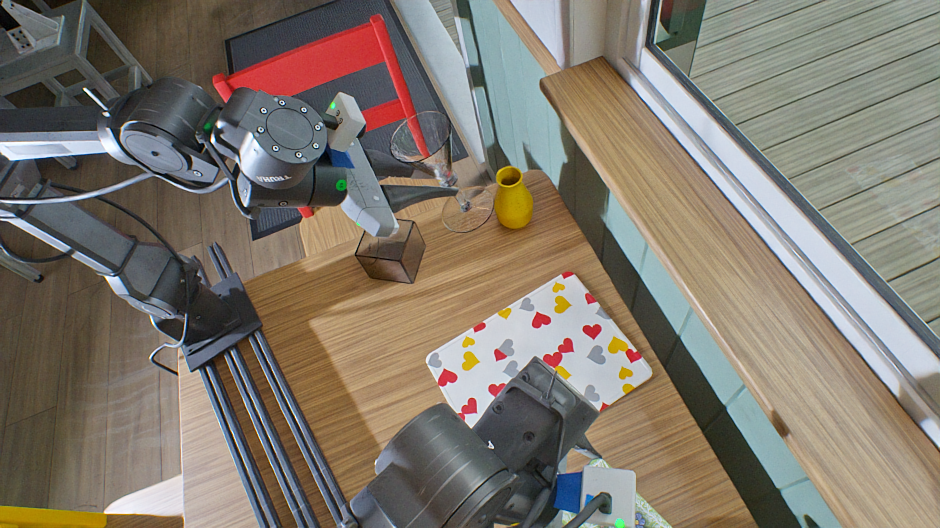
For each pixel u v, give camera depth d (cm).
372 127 124.9
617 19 67.4
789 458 57.2
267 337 83.8
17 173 54.7
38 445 161.0
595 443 68.0
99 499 148.9
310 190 45.0
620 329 75.8
